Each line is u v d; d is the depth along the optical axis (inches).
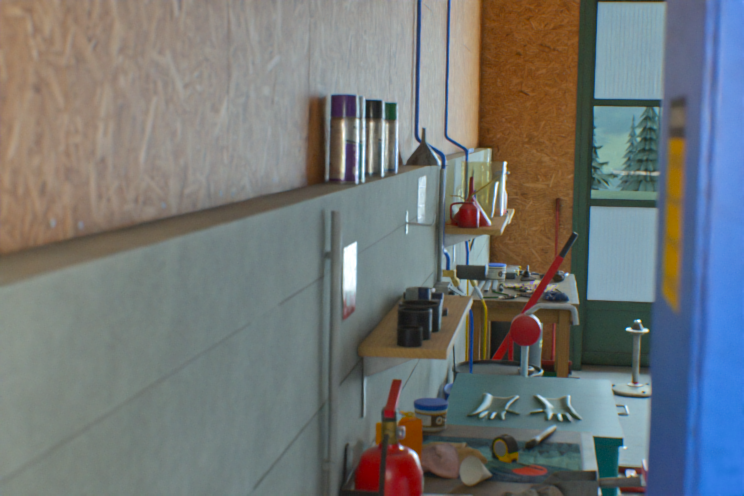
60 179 47.49
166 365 49.54
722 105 30.88
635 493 223.61
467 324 227.28
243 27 74.89
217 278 56.86
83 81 49.48
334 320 85.25
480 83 332.20
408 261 137.10
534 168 334.39
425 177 151.78
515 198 336.02
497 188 277.65
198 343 54.06
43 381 37.33
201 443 55.25
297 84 91.45
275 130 84.58
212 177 69.02
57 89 46.92
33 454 36.76
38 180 45.44
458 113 254.94
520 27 331.23
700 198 31.21
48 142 46.23
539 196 334.93
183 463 52.55
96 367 41.74
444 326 111.99
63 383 38.90
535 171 334.43
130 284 44.91
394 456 94.38
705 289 31.44
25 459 36.20
